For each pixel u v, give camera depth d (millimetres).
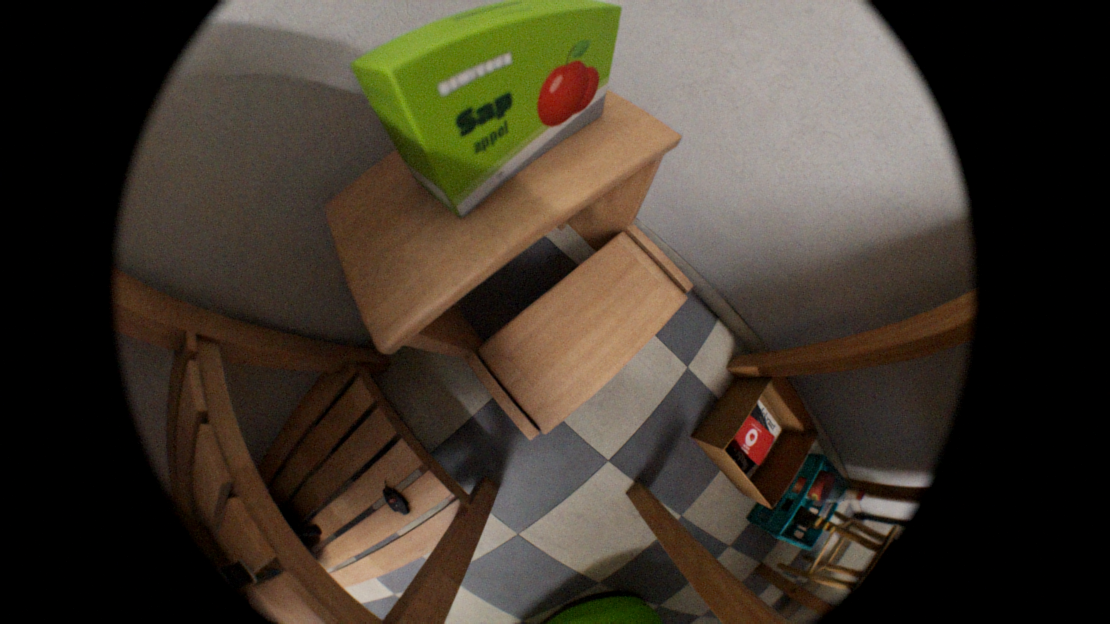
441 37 78
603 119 234
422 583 124
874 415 193
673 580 328
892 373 144
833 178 168
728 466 384
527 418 328
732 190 337
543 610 309
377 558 250
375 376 539
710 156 327
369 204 200
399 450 349
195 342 84
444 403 525
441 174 141
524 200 197
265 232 179
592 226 512
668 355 559
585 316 379
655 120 238
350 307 398
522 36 98
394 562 253
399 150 160
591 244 571
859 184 134
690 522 405
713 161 329
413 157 147
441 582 139
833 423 347
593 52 145
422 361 555
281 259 220
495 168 178
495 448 494
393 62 70
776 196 272
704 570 140
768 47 124
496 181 191
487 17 90
